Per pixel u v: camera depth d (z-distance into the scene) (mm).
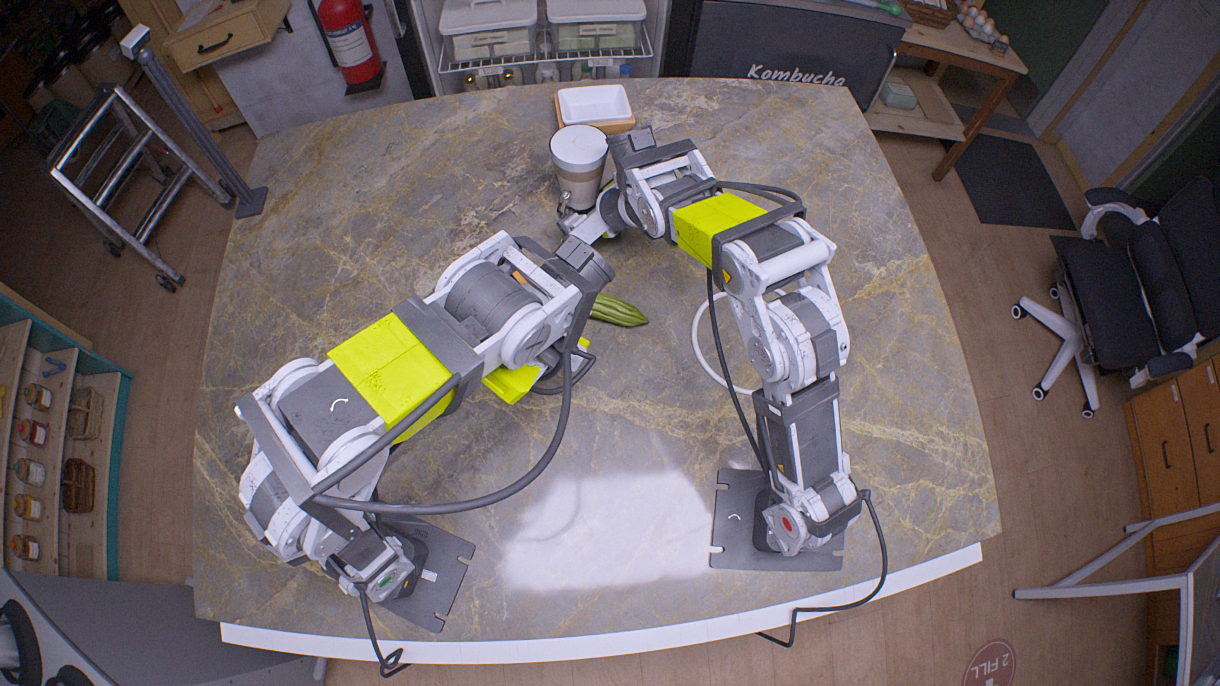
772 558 601
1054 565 1324
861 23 1046
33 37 2311
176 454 1449
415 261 758
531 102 885
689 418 677
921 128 1660
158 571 1284
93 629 544
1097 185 1900
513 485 311
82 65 1738
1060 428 1524
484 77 1420
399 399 301
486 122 866
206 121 1779
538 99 888
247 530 602
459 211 792
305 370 290
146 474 1412
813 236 402
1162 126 1293
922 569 598
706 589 596
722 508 625
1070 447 1494
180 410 1510
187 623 851
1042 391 1520
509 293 364
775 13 1043
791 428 448
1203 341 1683
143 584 911
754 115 886
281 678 906
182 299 1677
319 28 1372
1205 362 1007
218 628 927
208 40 1147
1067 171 2083
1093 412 1480
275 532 280
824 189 825
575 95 840
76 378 1394
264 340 708
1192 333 917
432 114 876
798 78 1247
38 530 957
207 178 1652
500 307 357
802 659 1274
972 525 615
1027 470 1468
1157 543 1188
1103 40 1396
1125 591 786
